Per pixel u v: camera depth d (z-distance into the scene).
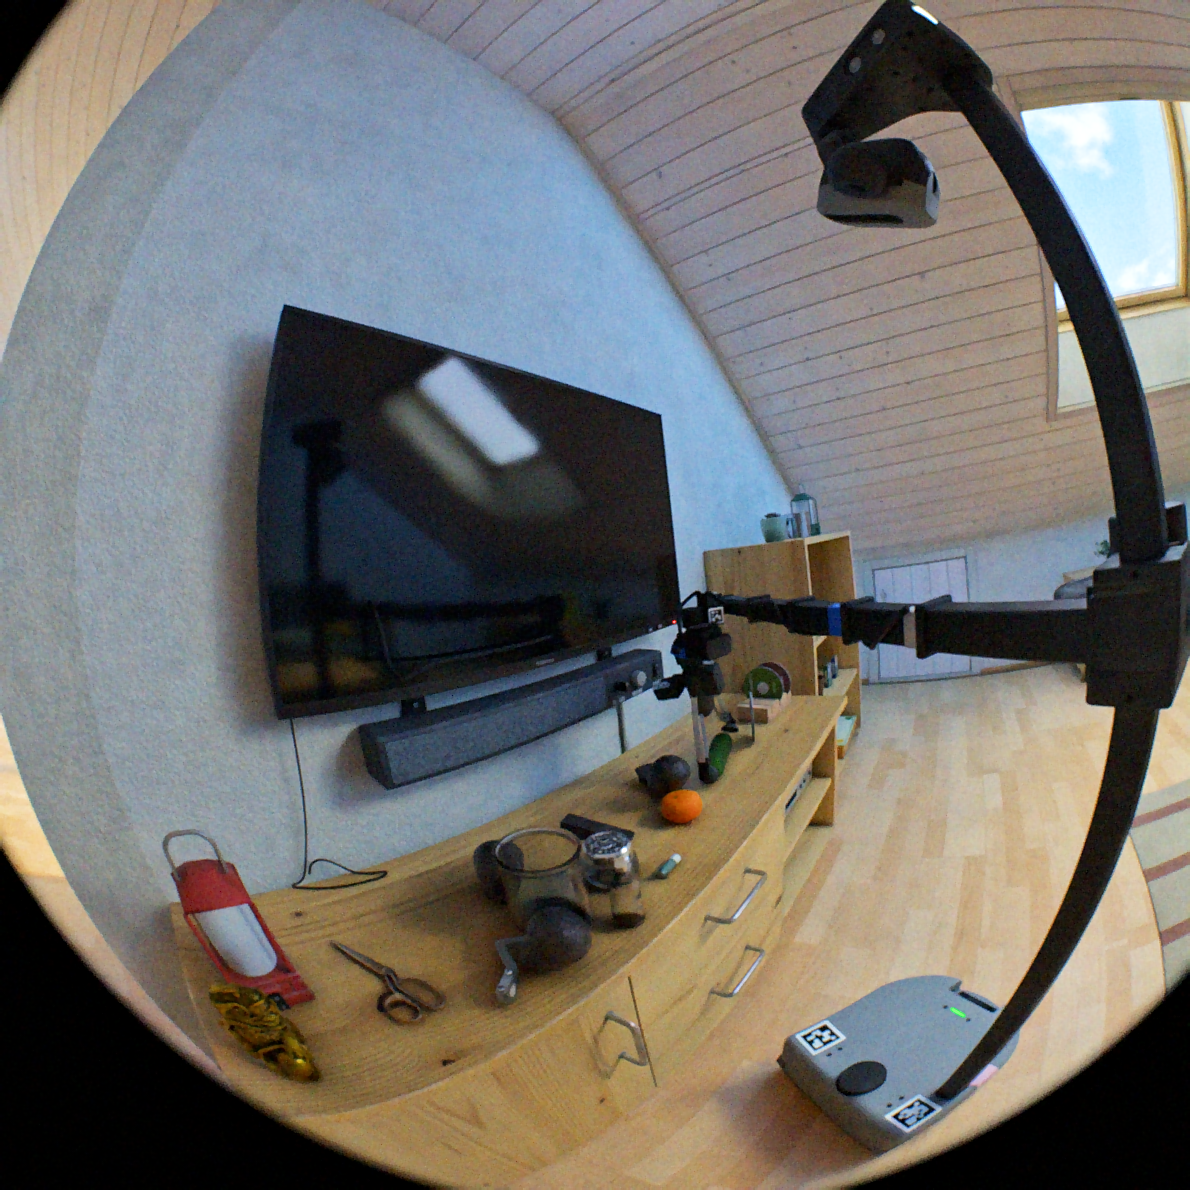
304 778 0.443
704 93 1.098
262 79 0.449
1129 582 0.166
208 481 0.436
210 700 0.370
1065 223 0.197
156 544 0.356
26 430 0.178
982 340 1.402
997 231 1.087
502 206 0.989
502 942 0.320
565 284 1.142
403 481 0.632
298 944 0.219
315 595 0.488
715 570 1.437
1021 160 0.214
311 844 0.404
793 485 2.322
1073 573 1.694
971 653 0.337
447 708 0.644
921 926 0.551
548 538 0.853
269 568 0.443
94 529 0.275
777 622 0.680
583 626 0.881
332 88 0.592
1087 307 0.198
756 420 2.061
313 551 0.498
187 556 0.394
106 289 0.286
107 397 0.304
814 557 1.936
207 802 0.304
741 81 1.037
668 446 1.412
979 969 0.330
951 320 1.398
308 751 0.464
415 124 0.780
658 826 0.616
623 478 1.074
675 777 0.677
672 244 1.547
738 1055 0.321
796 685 1.236
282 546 0.463
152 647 0.319
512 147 1.045
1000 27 0.574
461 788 0.648
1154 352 1.098
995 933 0.409
